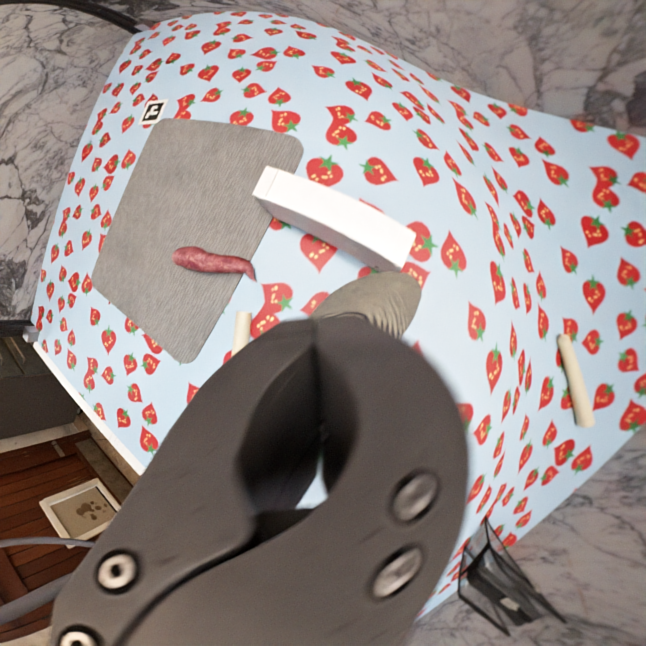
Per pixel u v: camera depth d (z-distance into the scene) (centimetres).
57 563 102.0
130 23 38.6
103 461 170.6
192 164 38.7
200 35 32.0
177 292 42.8
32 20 26.0
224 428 5.1
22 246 68.5
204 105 35.7
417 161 15.8
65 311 67.0
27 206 63.2
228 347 37.6
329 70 19.0
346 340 6.1
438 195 15.1
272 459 6.4
